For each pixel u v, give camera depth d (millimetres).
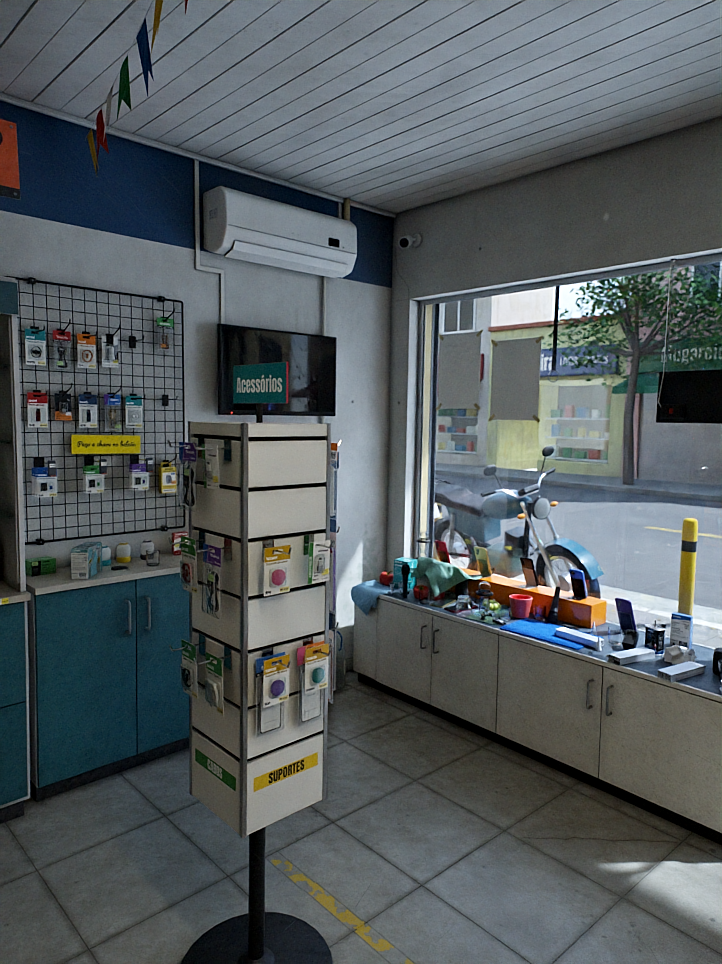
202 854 2407
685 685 2533
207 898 2196
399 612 3605
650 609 5571
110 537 3072
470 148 3062
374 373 4068
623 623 3149
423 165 3273
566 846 2488
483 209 3590
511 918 2133
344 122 2813
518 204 3433
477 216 3620
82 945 2010
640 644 2976
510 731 3118
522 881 2299
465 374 3849
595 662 2786
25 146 2727
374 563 4195
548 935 2070
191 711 1841
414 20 2098
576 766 2880
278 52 2291
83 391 2942
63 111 2781
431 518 4311
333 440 3896
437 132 2896
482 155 3142
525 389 3564
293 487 1707
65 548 2945
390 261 4082
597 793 2837
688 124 2812
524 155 3138
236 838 2497
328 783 2867
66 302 2869
